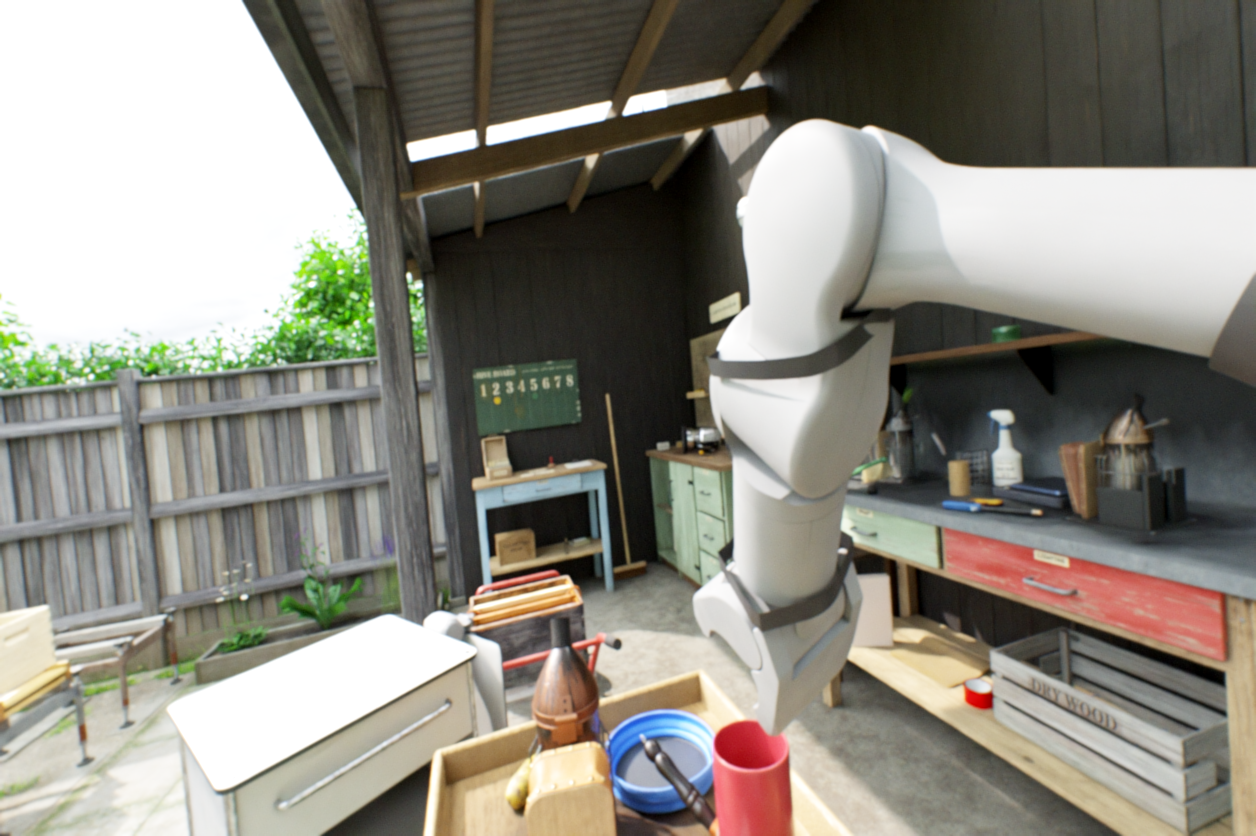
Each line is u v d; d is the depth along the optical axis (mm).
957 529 1640
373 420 4290
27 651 2473
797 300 220
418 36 2083
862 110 2637
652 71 2970
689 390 4922
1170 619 1155
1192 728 1591
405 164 2447
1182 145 1497
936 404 2354
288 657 1179
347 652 1165
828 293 209
